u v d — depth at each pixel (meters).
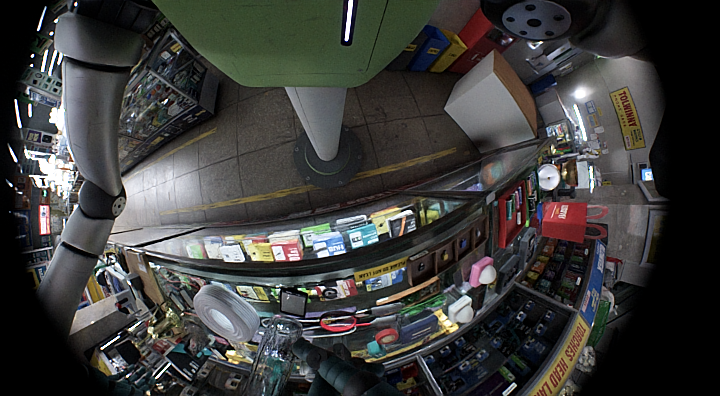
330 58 0.123
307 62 0.127
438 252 0.238
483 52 0.928
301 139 1.182
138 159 0.957
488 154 1.075
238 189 1.140
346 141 1.099
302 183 1.180
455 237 0.232
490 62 0.689
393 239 0.272
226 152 1.180
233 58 0.109
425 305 0.207
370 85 1.342
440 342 0.446
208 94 1.049
